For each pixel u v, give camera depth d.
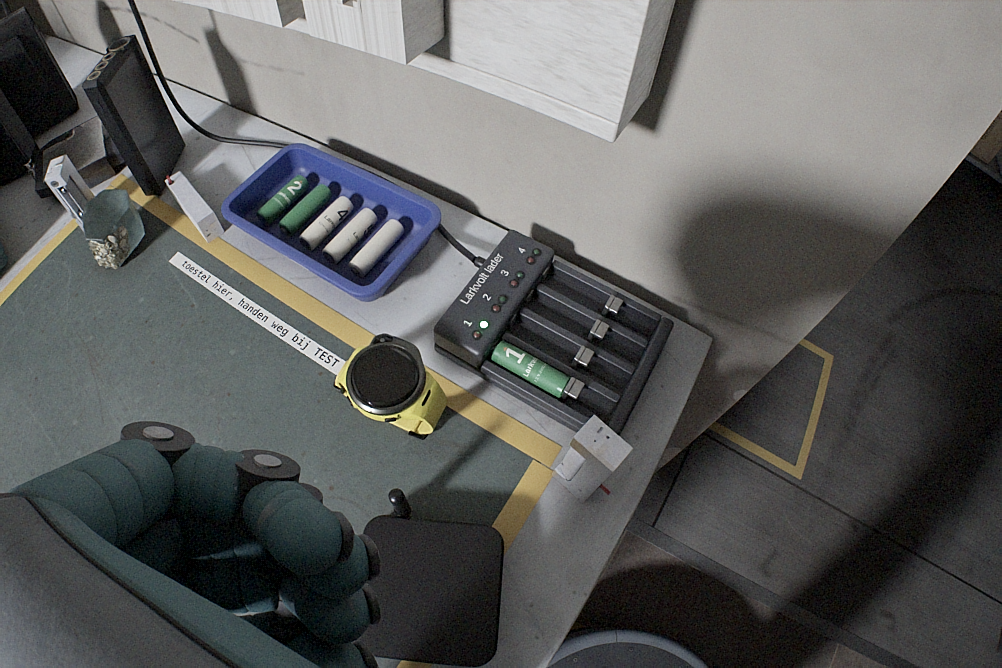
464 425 0.323
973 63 0.141
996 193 1.714
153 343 0.350
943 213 1.616
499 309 0.327
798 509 1.090
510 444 0.317
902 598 0.956
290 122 0.464
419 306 0.366
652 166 0.287
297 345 0.350
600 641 0.783
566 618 0.265
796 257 0.270
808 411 1.217
